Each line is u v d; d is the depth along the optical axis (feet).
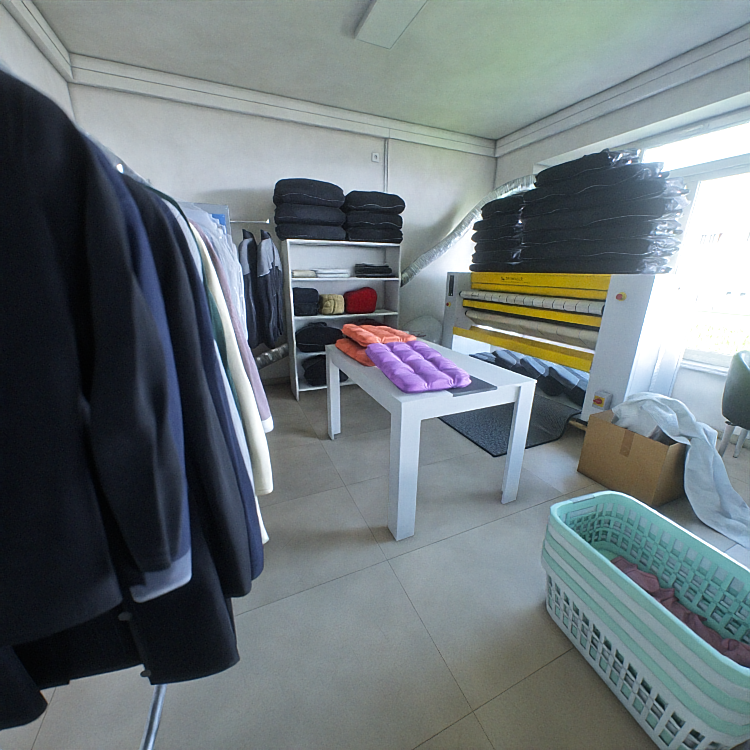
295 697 3.417
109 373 1.128
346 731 3.169
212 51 7.994
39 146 0.932
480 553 5.176
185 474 1.881
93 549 1.307
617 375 7.670
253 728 3.184
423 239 13.325
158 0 6.482
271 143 10.456
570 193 8.651
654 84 8.491
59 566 1.272
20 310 1.014
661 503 6.229
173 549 1.488
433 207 13.113
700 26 7.030
